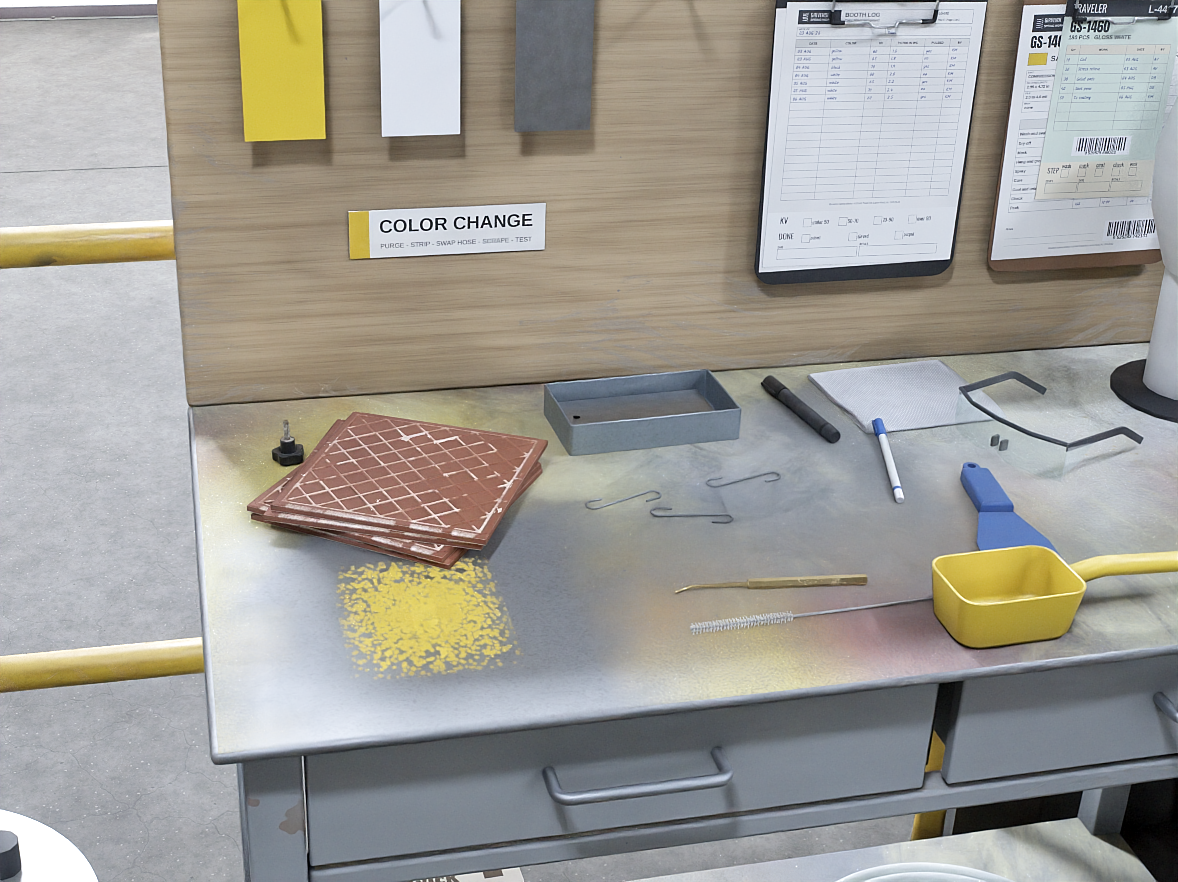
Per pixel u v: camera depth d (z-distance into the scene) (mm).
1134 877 2177
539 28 1609
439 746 1296
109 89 6054
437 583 1440
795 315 1840
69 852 1665
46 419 3681
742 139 1732
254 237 1657
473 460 1582
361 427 1635
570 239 1737
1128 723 1460
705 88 1698
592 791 1305
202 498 1557
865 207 1784
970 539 1541
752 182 1757
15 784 2570
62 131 5580
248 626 1370
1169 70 1797
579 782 1345
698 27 1668
